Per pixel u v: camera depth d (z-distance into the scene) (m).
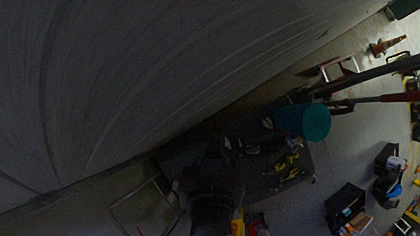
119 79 0.094
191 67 0.164
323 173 0.855
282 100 0.513
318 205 0.856
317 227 0.830
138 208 0.745
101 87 0.083
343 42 0.652
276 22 0.137
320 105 0.234
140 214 0.718
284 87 0.949
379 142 0.527
